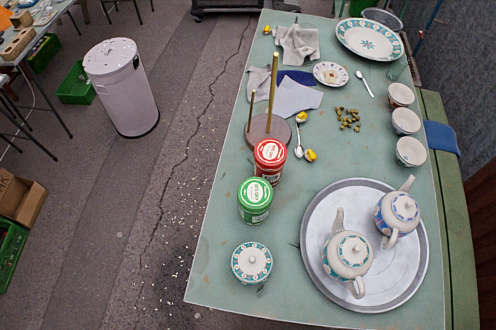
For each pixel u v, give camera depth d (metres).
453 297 0.920
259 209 0.658
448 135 1.317
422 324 0.614
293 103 0.983
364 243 0.624
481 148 1.180
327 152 0.885
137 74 1.489
